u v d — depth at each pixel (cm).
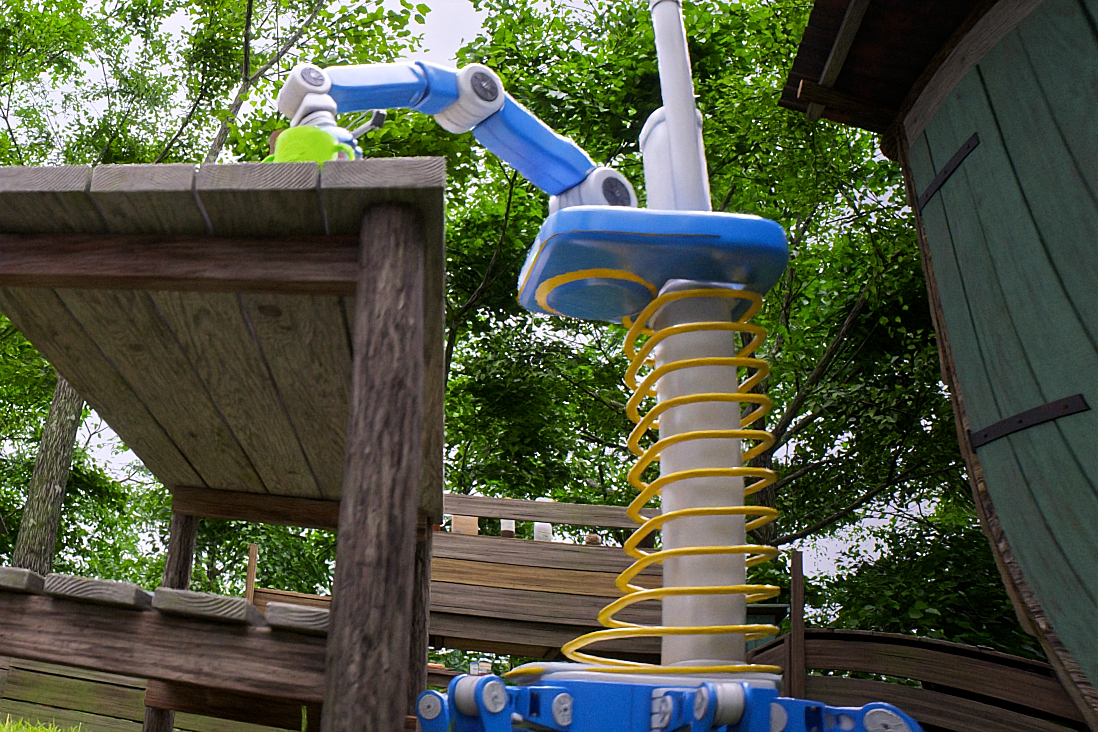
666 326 160.9
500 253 1643.1
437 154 1237.1
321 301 133.0
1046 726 343.4
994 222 207.4
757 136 1033.8
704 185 156.4
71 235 126.2
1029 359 196.4
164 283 120.9
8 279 127.9
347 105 161.3
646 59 1215.3
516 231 1626.7
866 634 365.1
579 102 1182.2
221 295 136.7
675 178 158.8
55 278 125.1
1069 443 188.4
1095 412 183.5
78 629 102.4
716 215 149.8
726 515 140.9
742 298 159.4
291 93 156.3
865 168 1995.5
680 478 142.0
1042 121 195.8
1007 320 202.7
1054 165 192.3
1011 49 205.3
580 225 154.1
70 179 117.4
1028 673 349.3
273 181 108.9
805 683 364.6
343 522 93.4
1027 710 364.3
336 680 86.6
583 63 1409.5
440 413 165.9
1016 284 200.1
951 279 224.4
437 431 174.7
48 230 127.1
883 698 353.9
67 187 117.0
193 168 113.1
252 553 469.4
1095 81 186.6
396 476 92.7
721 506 141.6
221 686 95.9
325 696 87.6
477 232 1709.1
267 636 96.8
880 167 1576.9
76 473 3018.2
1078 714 343.8
